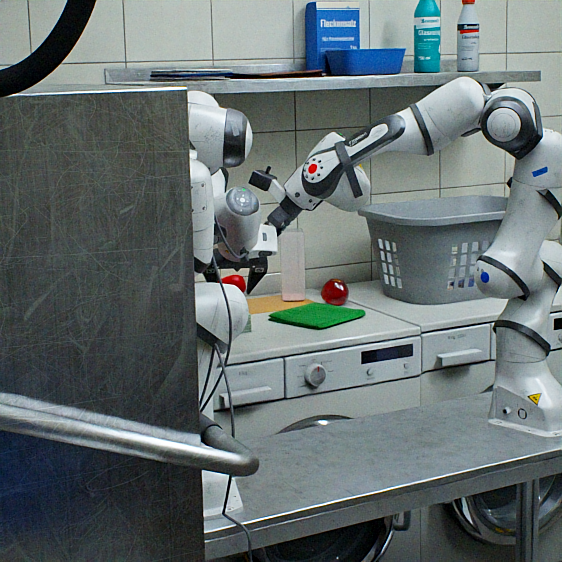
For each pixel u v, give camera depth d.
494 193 3.547
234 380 2.544
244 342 2.649
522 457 2.243
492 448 2.296
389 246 3.029
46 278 1.187
